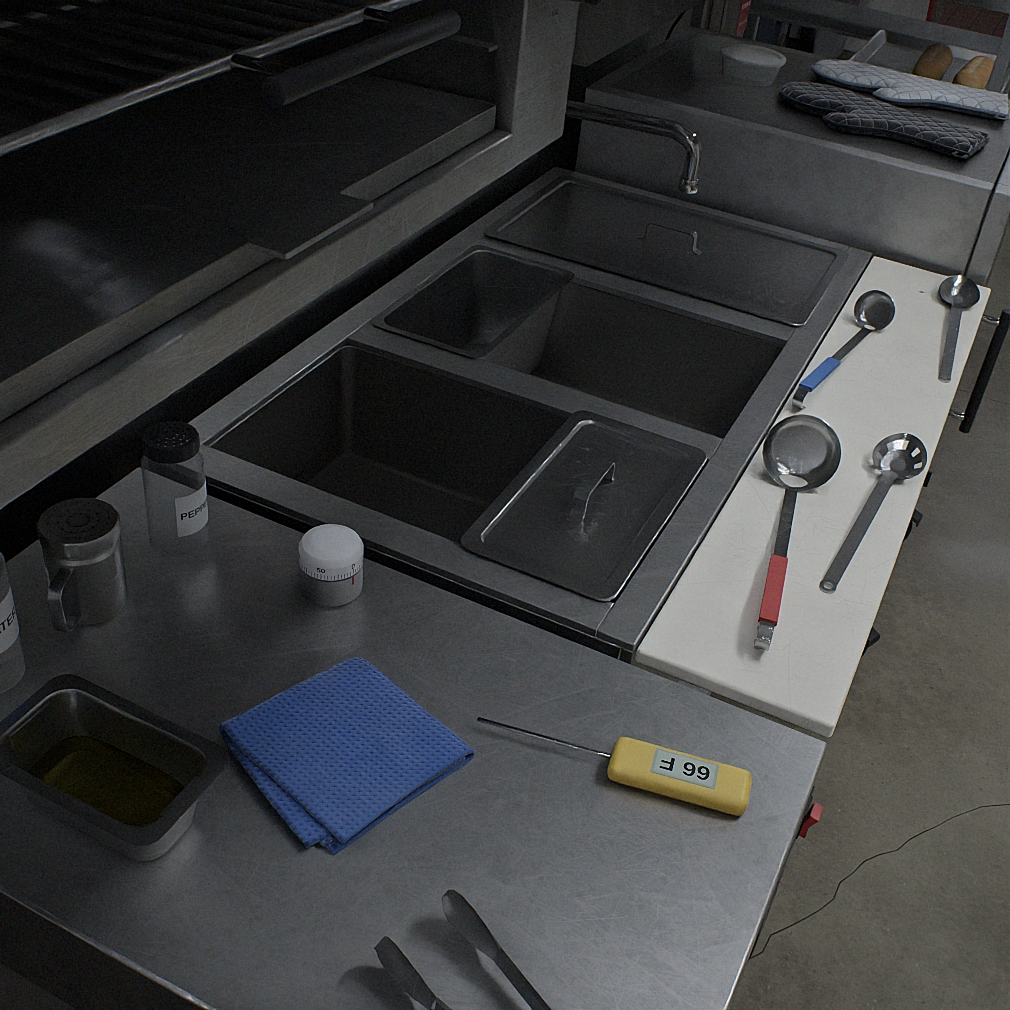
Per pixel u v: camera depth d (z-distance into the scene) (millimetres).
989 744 2356
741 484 1390
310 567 1121
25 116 813
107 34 983
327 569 1116
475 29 850
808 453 1408
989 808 2220
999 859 2123
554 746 1030
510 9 831
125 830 840
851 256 1955
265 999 815
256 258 651
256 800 953
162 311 592
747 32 2969
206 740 915
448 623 1145
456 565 1216
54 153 763
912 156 1955
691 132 1437
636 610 1185
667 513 1314
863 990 1885
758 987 1874
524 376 1536
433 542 1243
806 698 1112
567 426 1439
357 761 981
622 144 2107
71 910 856
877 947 1953
